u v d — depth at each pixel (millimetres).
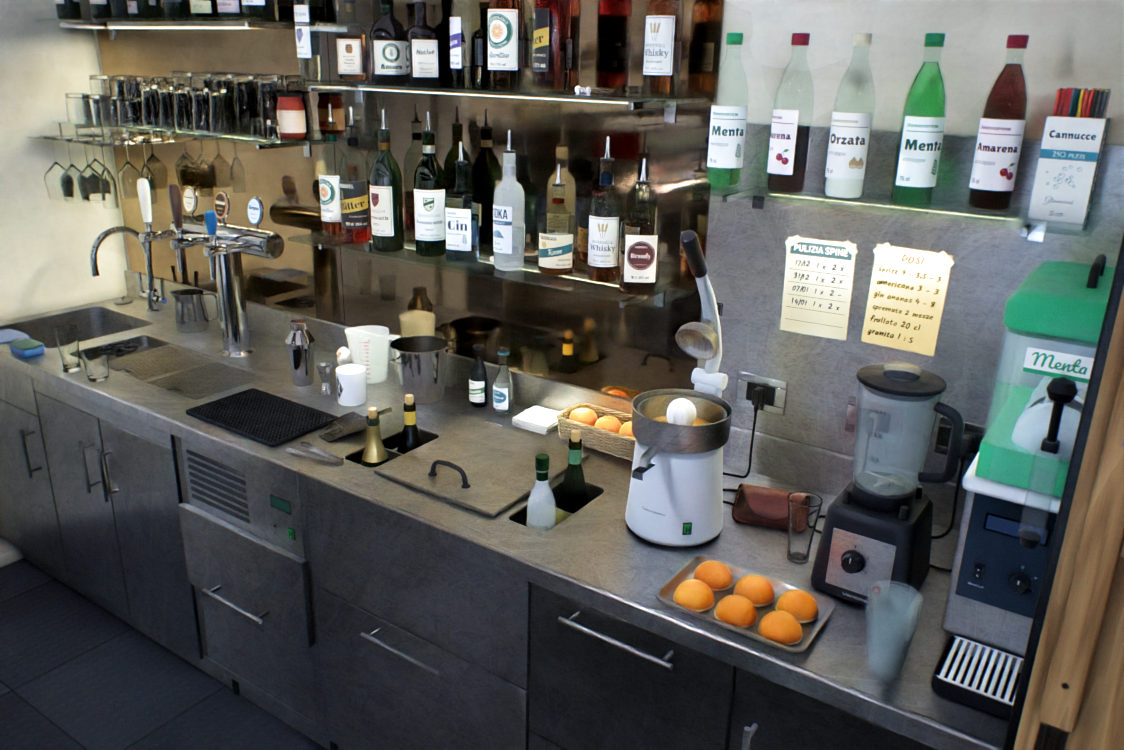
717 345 1755
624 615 1615
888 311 1852
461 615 1906
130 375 2673
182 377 2666
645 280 1986
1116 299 1008
